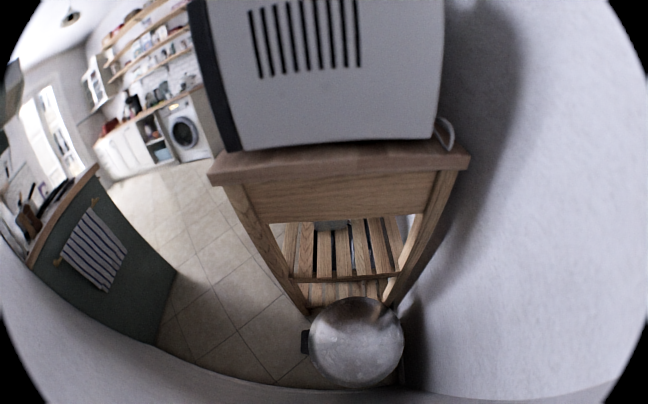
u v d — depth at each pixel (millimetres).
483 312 228
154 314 763
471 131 268
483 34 160
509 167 190
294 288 618
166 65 1711
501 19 112
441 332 360
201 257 1156
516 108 154
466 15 173
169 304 884
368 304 501
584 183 69
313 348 426
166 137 1937
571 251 83
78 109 1241
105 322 402
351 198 342
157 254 916
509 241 193
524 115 143
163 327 763
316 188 327
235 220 1390
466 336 259
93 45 924
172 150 2075
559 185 105
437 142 285
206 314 864
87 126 1551
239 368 660
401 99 225
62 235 280
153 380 193
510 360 129
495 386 131
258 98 225
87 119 1515
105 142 1753
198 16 138
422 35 163
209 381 419
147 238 1302
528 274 147
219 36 162
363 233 656
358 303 506
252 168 275
